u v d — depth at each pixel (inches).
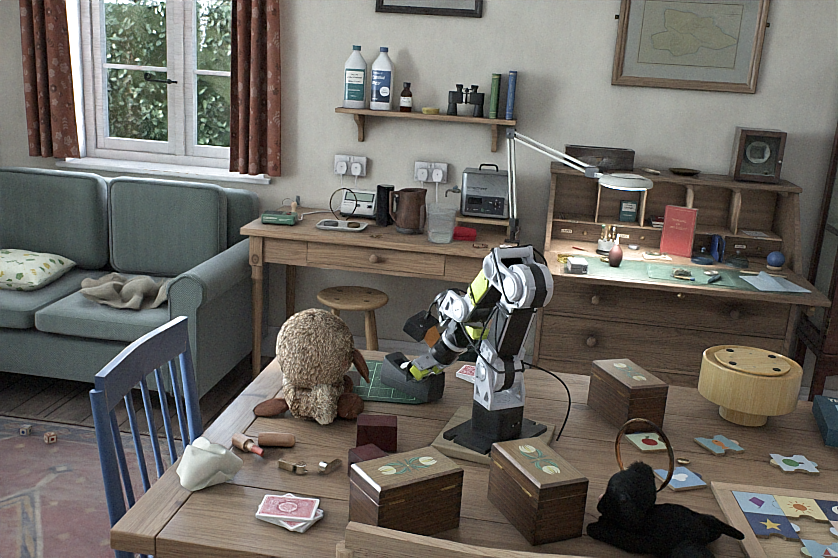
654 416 66.99
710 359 71.13
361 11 142.56
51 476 111.81
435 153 146.42
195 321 123.24
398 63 143.67
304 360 62.69
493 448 54.31
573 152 135.98
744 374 66.72
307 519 50.65
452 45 141.40
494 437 61.76
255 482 55.74
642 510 48.98
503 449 53.48
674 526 48.90
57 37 149.93
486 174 136.72
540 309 130.54
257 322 136.50
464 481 57.58
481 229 141.55
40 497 106.61
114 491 60.40
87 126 164.02
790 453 65.00
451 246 127.38
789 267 126.60
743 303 125.06
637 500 48.48
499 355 59.79
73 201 145.49
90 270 150.82
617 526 50.78
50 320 127.02
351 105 142.40
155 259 145.63
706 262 125.34
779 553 50.85
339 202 151.58
